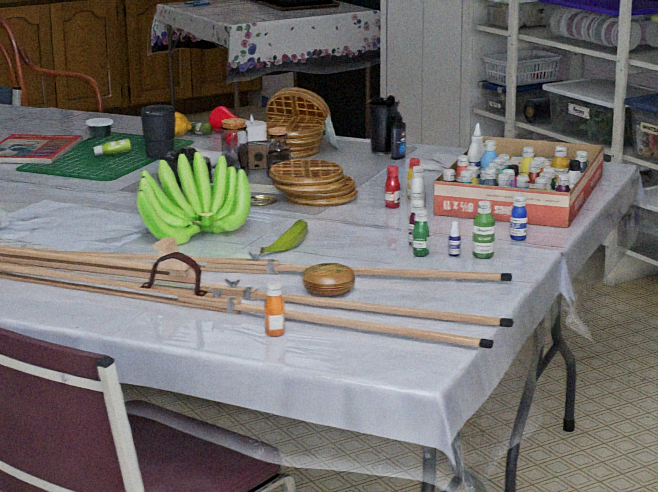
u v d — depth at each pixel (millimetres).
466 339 2372
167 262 2631
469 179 3093
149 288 2607
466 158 3222
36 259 2747
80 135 3823
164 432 2689
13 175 3490
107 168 3535
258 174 3469
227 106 7557
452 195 3098
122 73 7105
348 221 3092
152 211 2901
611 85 4955
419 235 2832
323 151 3685
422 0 5503
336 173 3192
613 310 4582
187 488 2478
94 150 3639
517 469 3516
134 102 7161
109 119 3884
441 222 3079
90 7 6897
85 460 2288
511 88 5099
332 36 5977
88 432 2250
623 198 3392
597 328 4430
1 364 2302
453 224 2834
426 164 3491
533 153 3305
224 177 3025
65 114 4149
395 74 5766
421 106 5638
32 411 2307
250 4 6275
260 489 2579
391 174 3158
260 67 5826
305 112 3734
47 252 2739
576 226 3042
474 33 5283
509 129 5151
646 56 4593
